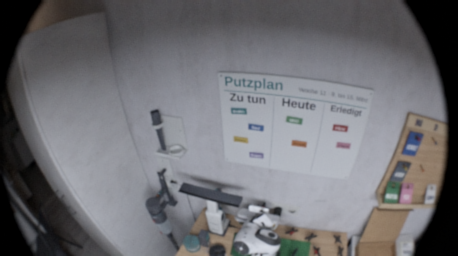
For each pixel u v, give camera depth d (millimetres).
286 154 783
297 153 762
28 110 511
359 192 756
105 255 1617
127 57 828
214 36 653
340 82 576
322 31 515
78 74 691
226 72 697
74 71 666
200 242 940
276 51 609
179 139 964
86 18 636
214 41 663
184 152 957
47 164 729
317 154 730
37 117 529
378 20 408
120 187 1041
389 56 450
